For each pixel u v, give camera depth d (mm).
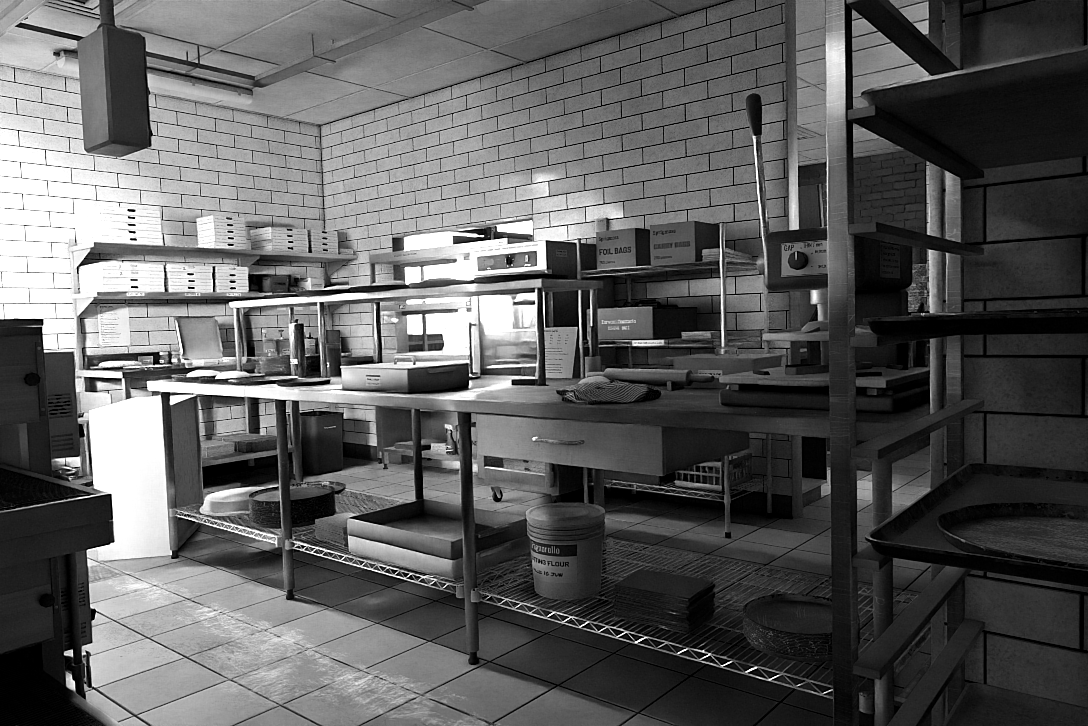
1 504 1584
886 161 9059
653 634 2908
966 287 1488
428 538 2820
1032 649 1456
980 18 1446
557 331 3305
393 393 2859
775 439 4521
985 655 1509
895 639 1069
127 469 4067
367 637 2963
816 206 4739
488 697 2460
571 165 5315
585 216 5271
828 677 2524
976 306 1479
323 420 6260
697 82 4691
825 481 4916
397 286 3491
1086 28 1349
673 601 2265
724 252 4051
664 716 2309
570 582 2534
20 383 1965
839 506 994
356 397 2935
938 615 1552
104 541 1673
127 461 4065
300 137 6899
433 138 6140
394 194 6472
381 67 5522
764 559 3756
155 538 4110
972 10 1453
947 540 1023
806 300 4903
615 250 4557
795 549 3905
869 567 977
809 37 5189
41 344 2012
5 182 5237
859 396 1906
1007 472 1414
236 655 2837
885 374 1995
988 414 1478
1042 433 1424
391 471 6325
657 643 2827
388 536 2963
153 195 5960
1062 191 1383
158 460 4095
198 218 5979
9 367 1947
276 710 2418
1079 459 1391
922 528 1094
